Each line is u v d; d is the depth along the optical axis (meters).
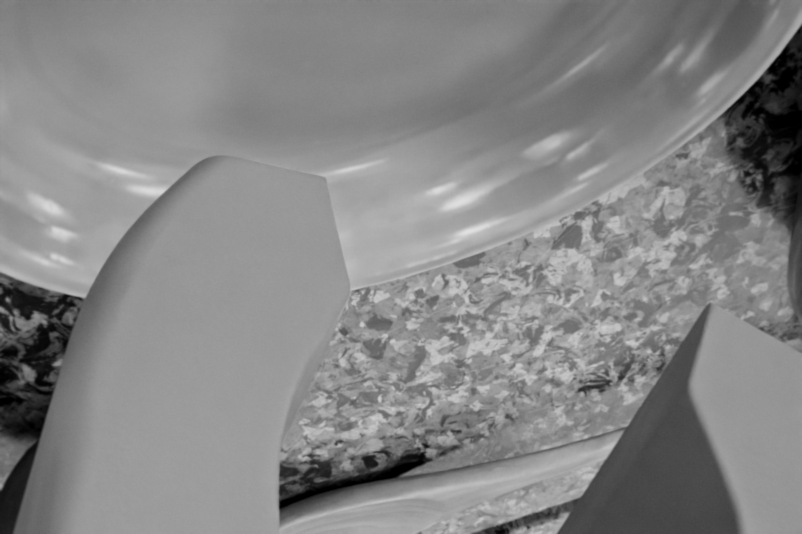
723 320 0.178
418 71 0.294
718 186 0.394
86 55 0.263
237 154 0.305
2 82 0.261
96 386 0.126
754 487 0.148
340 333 0.409
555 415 0.510
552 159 0.317
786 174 0.399
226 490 0.122
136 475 0.120
